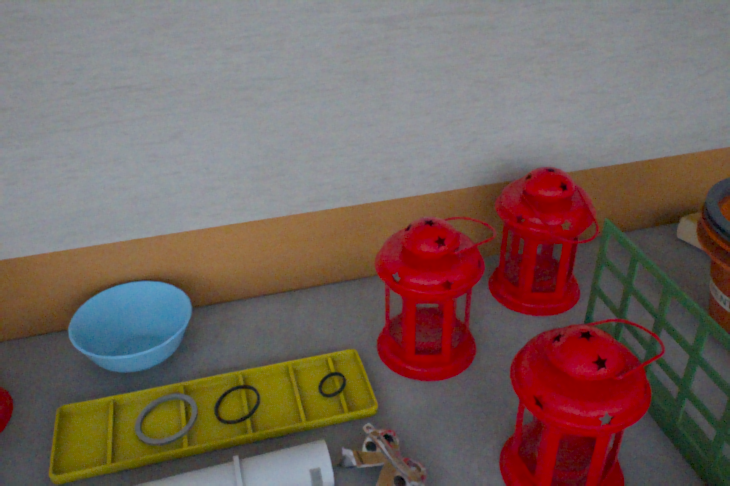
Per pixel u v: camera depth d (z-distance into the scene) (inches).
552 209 28.60
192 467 24.55
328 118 28.59
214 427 25.85
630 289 25.92
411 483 23.01
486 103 30.08
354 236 32.03
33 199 27.26
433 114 29.72
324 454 22.82
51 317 30.26
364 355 28.96
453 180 31.77
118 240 29.12
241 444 25.20
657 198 35.50
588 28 29.41
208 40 25.73
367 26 26.96
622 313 26.73
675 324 30.11
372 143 29.72
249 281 31.88
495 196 32.85
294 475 22.48
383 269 26.26
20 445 25.51
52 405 27.07
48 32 24.22
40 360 29.14
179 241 29.87
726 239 26.08
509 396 26.94
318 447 23.02
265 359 28.90
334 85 27.90
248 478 22.30
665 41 30.70
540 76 30.05
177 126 27.17
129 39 25.02
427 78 28.76
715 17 30.69
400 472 23.44
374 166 30.34
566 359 20.48
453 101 29.63
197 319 31.07
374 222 31.89
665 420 25.10
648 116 32.62
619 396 20.19
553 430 21.08
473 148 31.13
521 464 23.47
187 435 25.40
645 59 30.93
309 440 25.41
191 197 28.92
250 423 25.61
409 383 27.61
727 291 27.33
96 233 28.70
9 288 29.03
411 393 27.18
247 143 28.28
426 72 28.61
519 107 30.60
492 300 31.70
